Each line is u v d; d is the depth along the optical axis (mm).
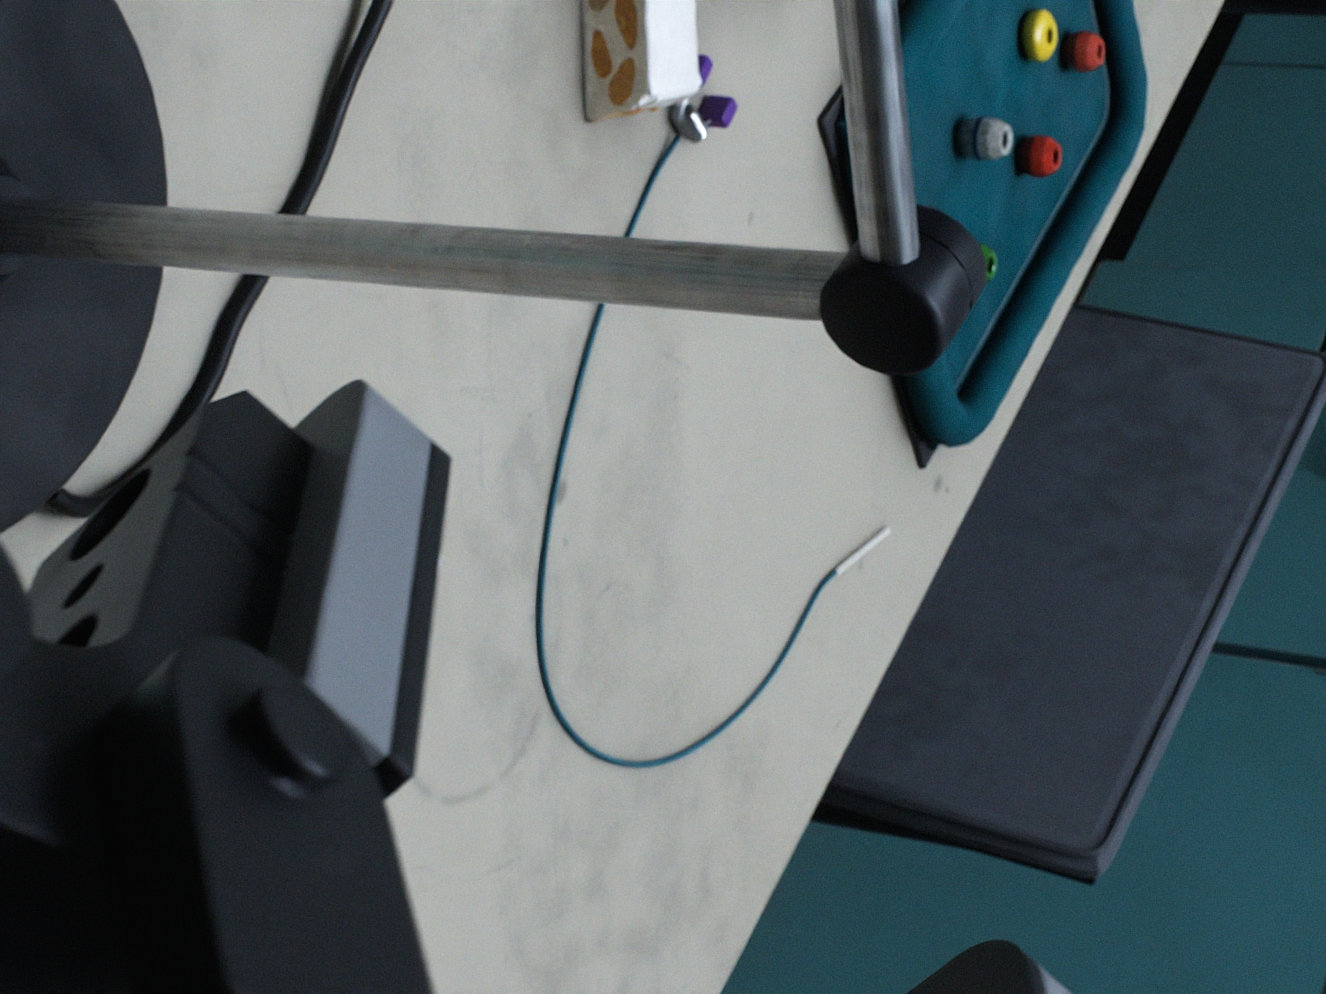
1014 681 1289
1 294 629
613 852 971
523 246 525
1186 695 1280
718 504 1010
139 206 583
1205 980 2317
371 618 124
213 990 92
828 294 482
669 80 889
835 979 2443
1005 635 1314
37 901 101
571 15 881
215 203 734
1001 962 163
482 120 843
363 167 791
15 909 101
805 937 2490
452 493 853
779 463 1050
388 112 799
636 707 973
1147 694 1271
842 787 1254
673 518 981
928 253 478
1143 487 1382
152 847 99
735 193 993
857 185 466
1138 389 1442
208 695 105
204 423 134
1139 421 1422
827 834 2575
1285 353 1449
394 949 102
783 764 1084
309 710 107
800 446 1064
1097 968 2362
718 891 1047
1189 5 1408
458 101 830
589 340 912
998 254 1198
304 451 141
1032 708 1274
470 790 882
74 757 104
